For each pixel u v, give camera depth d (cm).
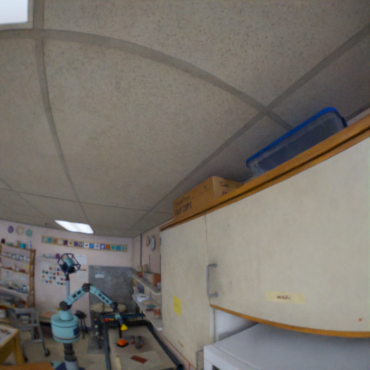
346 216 19.5
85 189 92.0
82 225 222.6
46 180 76.5
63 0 11.1
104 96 35.4
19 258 222.1
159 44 24.8
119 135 50.6
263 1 15.1
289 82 31.8
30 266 224.2
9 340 59.7
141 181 85.0
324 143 23.6
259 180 37.7
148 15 18.7
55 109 35.4
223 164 72.5
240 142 57.6
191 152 62.7
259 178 37.8
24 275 223.8
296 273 25.8
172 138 54.4
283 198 32.0
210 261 51.3
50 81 26.8
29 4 8.2
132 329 167.8
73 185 85.6
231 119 46.4
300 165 29.0
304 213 27.1
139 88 34.9
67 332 109.9
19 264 225.5
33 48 17.3
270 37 21.9
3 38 10.9
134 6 16.6
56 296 246.9
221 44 25.0
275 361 22.9
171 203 123.9
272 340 32.8
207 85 35.2
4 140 39.6
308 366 17.0
